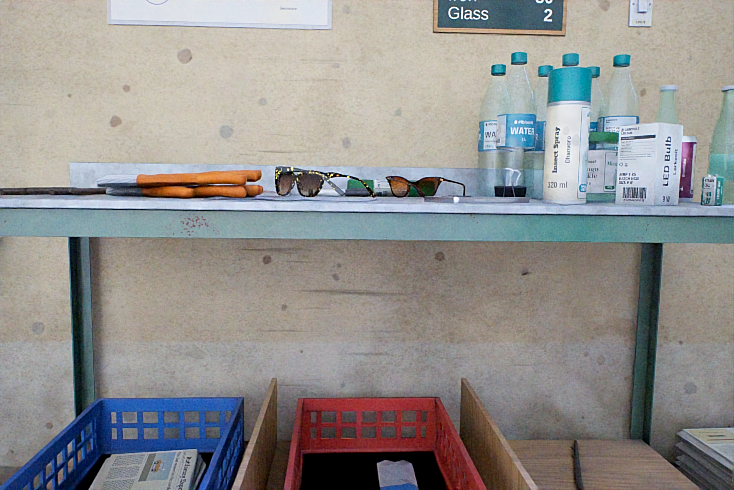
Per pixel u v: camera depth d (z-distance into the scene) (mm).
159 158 1374
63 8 1331
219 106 1367
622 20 1386
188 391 1433
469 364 1456
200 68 1357
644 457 1359
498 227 788
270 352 1432
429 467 1271
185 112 1365
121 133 1364
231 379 1435
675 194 876
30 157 1361
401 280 1427
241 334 1424
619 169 895
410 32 1368
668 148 856
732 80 1411
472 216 785
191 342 1421
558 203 860
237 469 1244
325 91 1374
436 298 1436
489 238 789
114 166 1334
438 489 1178
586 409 1481
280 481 1225
